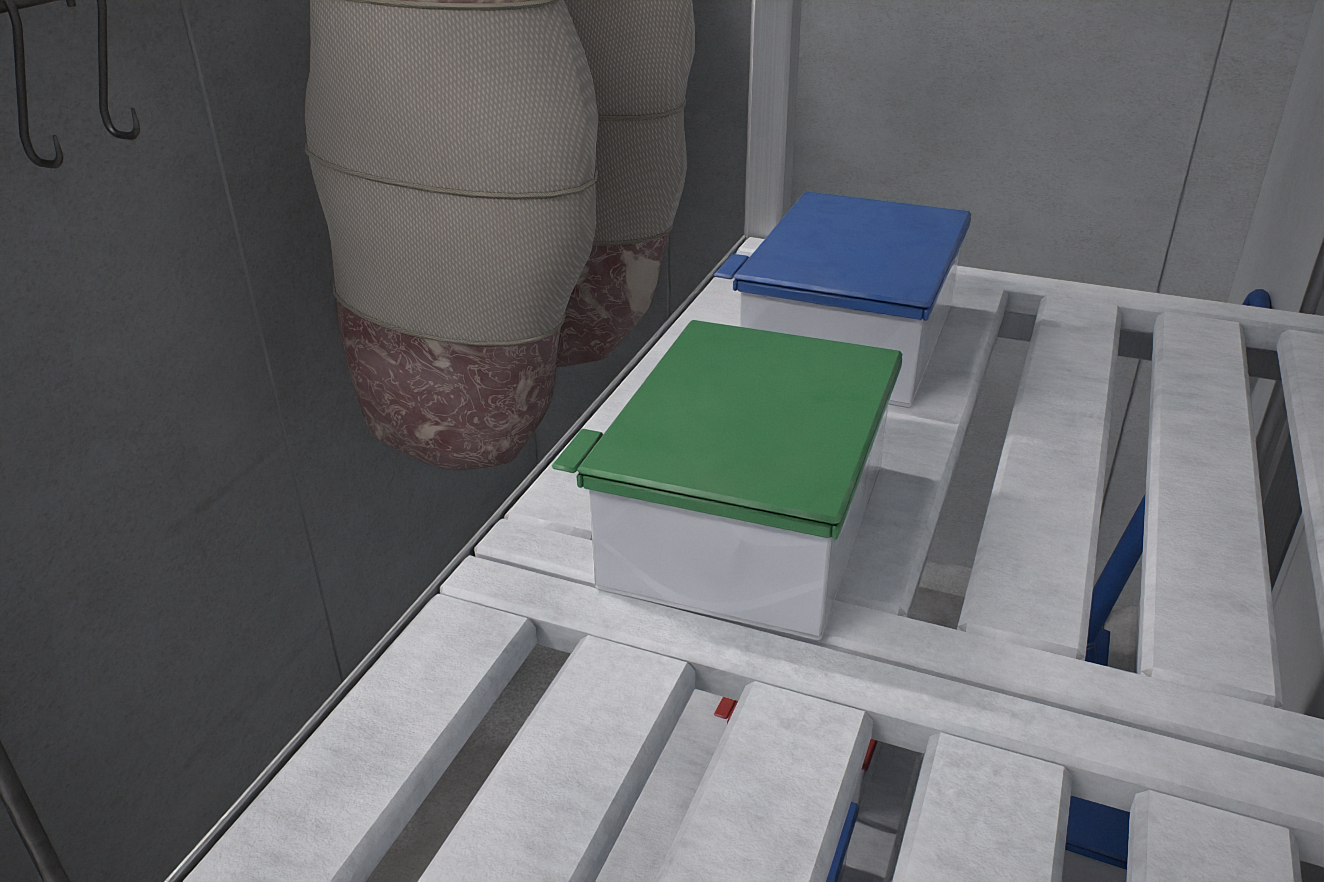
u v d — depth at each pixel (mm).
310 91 1505
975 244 2136
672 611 503
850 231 706
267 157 1720
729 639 487
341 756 433
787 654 479
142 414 1583
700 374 546
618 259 1932
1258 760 426
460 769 2246
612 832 408
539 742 438
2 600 1423
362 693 462
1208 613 498
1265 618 495
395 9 1345
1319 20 1660
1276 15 1758
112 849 1696
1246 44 1794
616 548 498
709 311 773
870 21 1999
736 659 476
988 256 2138
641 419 510
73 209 1409
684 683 468
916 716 448
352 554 2154
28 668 1482
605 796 415
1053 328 744
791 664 473
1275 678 464
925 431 634
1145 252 2022
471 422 1719
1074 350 717
